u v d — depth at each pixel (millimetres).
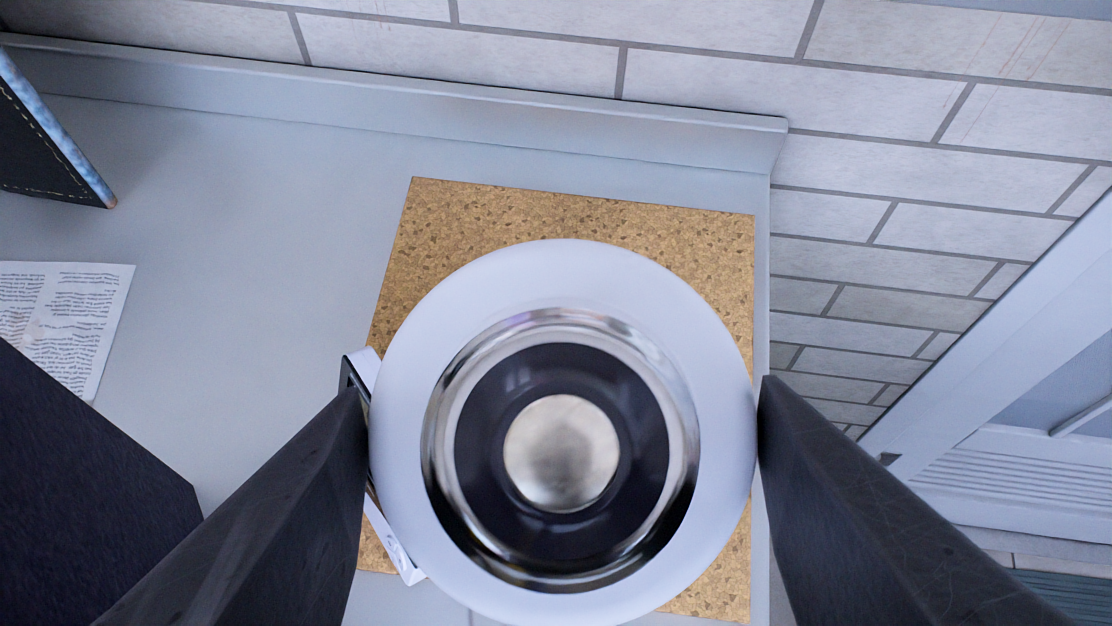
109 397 513
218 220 581
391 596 456
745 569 462
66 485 309
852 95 549
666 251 568
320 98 598
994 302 745
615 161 613
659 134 584
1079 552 1328
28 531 265
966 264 698
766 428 97
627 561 70
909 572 67
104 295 547
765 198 598
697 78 553
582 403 66
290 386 518
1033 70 512
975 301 746
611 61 550
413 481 98
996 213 635
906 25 495
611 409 67
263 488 81
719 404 98
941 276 719
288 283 556
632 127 581
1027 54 502
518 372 69
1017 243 664
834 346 855
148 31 584
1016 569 1312
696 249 569
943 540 71
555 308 74
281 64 588
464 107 586
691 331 99
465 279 100
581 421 66
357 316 544
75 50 592
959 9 480
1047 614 63
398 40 559
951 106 546
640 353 71
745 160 596
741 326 539
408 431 98
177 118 627
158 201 588
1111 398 896
